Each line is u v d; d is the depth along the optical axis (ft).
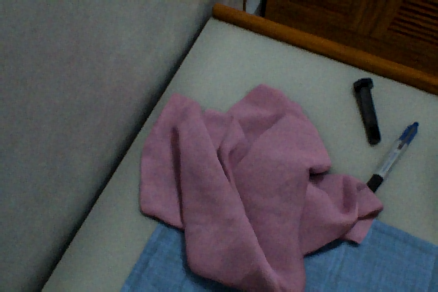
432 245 1.351
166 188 1.431
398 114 1.575
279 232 1.272
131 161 1.483
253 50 1.708
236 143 1.407
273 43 1.725
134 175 1.459
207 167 1.343
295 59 1.688
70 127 1.121
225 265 1.240
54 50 0.935
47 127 1.023
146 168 1.462
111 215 1.394
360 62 1.646
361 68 1.672
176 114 1.544
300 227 1.336
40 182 1.088
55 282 1.297
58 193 1.197
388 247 1.345
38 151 1.026
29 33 0.842
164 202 1.397
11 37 0.801
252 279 1.216
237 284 1.238
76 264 1.322
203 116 1.545
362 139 1.526
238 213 1.266
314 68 1.669
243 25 1.753
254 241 1.226
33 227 1.141
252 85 1.631
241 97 1.605
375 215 1.391
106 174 1.457
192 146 1.397
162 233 1.364
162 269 1.313
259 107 1.575
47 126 1.021
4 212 0.993
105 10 1.063
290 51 1.706
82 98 1.121
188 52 1.761
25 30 0.828
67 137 1.126
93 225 1.378
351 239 1.334
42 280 1.312
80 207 1.365
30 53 0.867
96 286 1.292
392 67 1.616
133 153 1.497
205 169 1.344
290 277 1.244
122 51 1.227
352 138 1.528
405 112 1.579
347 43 5.375
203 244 1.270
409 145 1.516
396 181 1.453
